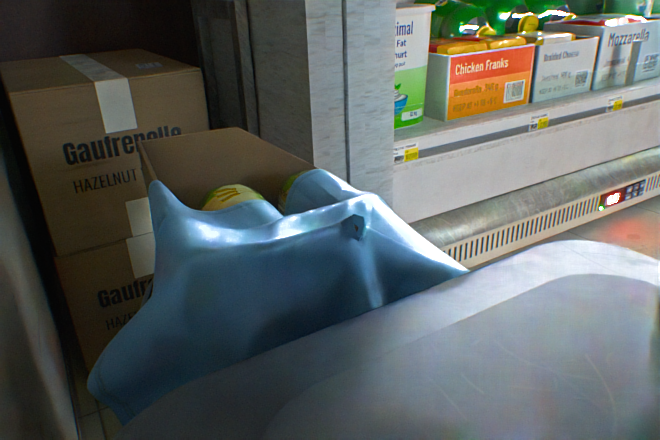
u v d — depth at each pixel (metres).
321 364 0.220
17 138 1.151
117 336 0.298
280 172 0.574
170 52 1.249
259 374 0.220
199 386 0.218
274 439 0.182
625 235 1.364
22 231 0.785
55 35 1.118
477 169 1.127
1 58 1.084
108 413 0.867
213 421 0.195
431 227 1.099
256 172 0.562
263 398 0.203
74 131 0.774
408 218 1.073
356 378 0.208
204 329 0.288
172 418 0.201
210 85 1.021
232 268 0.286
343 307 0.324
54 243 0.815
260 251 0.290
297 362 0.225
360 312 0.317
